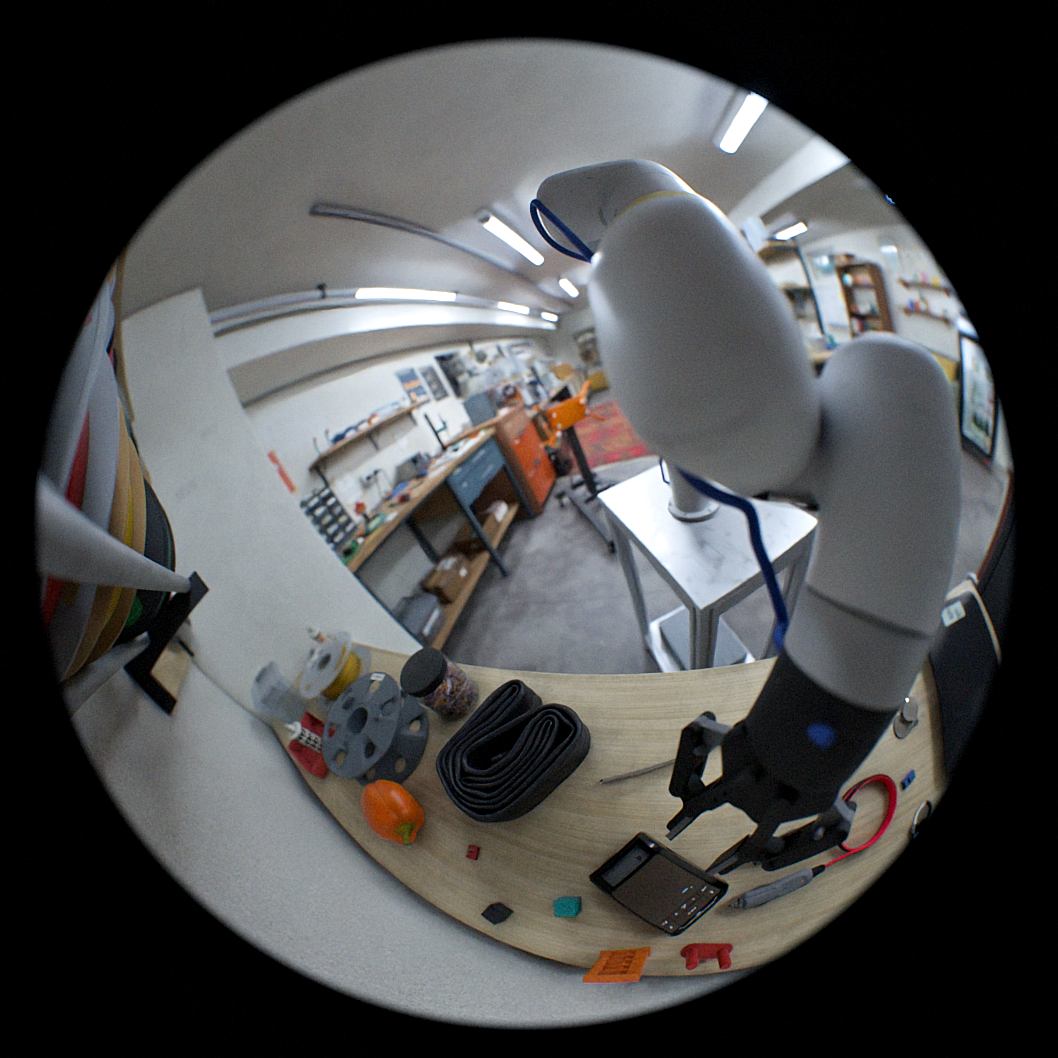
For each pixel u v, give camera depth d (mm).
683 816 104
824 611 60
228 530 529
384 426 2000
